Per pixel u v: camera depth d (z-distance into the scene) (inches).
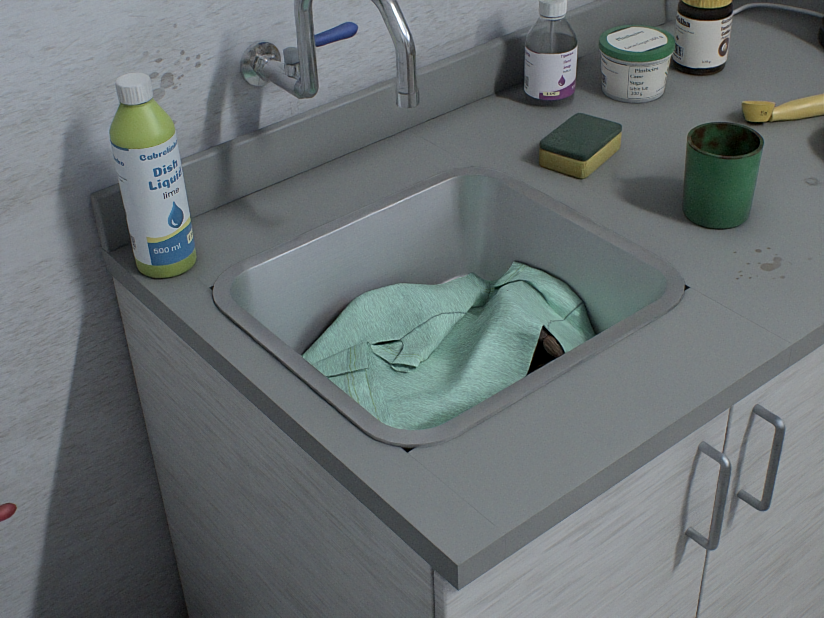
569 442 40.77
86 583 60.85
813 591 61.89
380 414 47.63
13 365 52.05
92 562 60.46
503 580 40.59
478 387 48.11
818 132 57.74
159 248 48.50
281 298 51.29
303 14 48.23
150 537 62.33
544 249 53.79
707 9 63.71
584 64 64.69
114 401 56.62
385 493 39.10
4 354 51.50
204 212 53.49
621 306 51.04
